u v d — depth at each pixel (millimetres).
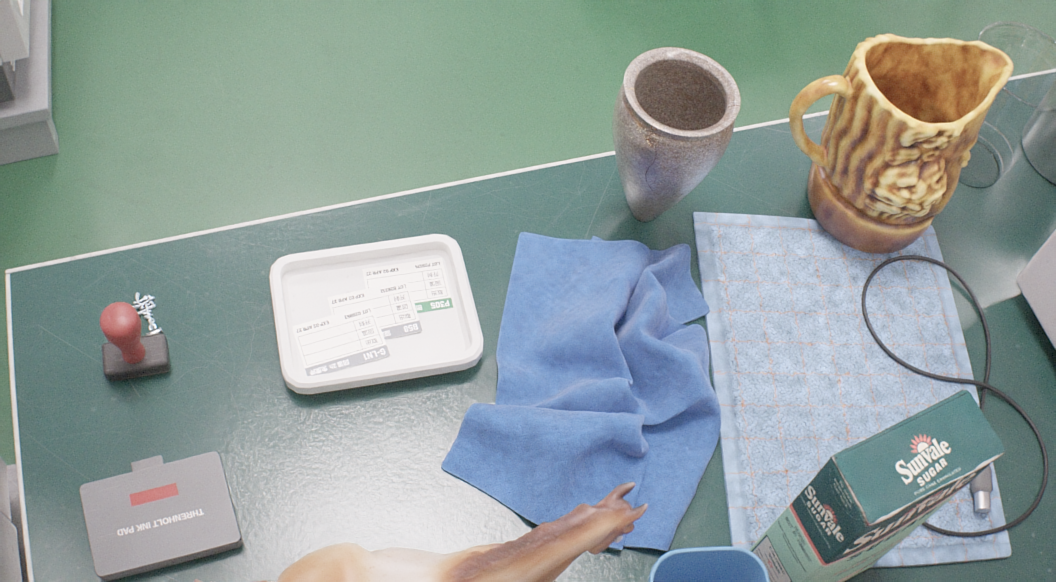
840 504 462
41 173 1608
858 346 707
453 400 652
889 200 687
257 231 710
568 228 744
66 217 1564
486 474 622
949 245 777
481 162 1732
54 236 1539
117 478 575
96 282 668
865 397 683
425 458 626
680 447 646
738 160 802
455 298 686
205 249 696
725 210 771
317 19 1890
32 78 1574
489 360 673
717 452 651
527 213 748
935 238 775
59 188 1595
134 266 680
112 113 1701
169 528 562
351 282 685
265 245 704
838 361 698
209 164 1662
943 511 636
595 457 623
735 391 675
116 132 1678
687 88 702
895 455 464
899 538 532
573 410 639
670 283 717
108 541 551
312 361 646
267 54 1823
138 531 558
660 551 606
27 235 1533
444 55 1870
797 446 655
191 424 618
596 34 1950
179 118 1712
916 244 769
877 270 745
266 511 591
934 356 709
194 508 572
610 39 1946
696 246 747
